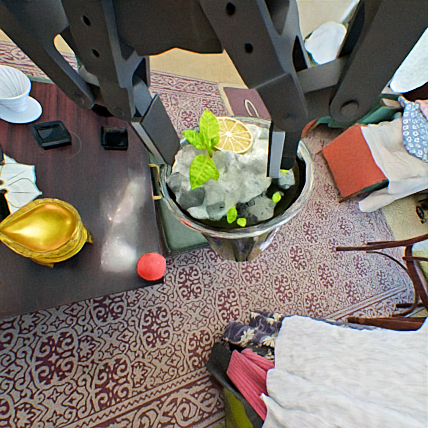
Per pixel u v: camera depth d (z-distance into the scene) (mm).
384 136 1534
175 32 60
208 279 1125
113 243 485
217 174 114
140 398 850
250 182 116
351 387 438
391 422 347
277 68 56
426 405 366
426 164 1295
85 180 512
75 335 847
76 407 777
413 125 1443
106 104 94
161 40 63
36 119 522
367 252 1323
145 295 988
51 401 760
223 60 1900
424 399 376
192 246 747
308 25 1920
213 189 115
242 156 122
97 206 501
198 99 1591
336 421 394
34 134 488
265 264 1285
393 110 1553
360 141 1499
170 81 1553
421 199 2303
